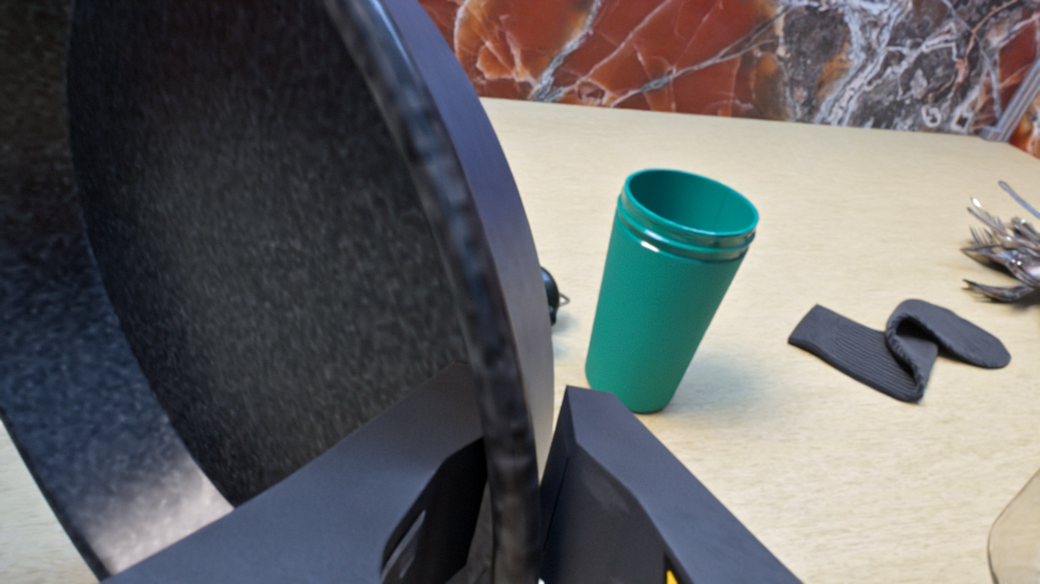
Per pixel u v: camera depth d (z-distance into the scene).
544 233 0.574
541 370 0.121
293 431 0.202
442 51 0.117
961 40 0.943
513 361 0.087
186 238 0.204
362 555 0.069
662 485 0.094
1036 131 1.008
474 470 0.098
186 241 0.204
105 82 0.202
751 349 0.485
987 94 1.010
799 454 0.405
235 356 0.209
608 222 0.611
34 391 0.239
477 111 0.118
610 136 0.791
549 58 0.817
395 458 0.086
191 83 0.176
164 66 0.181
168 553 0.064
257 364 0.202
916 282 0.615
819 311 0.534
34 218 0.234
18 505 0.297
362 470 0.082
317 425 0.193
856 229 0.690
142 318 0.240
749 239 0.348
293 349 0.188
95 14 0.193
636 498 0.090
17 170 0.225
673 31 0.835
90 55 0.202
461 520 0.100
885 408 0.456
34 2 0.194
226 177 0.180
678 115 0.899
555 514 0.106
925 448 0.429
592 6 0.793
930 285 0.615
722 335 0.494
